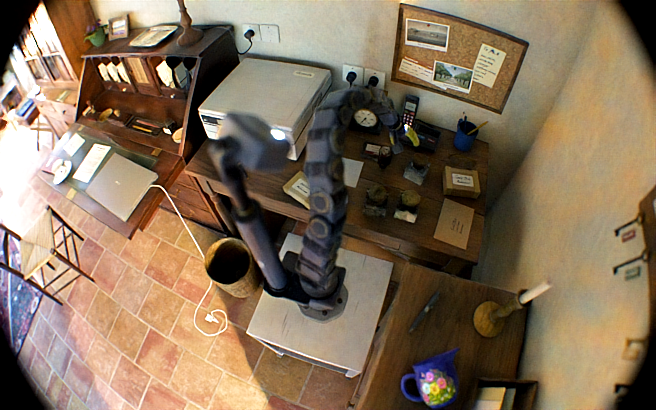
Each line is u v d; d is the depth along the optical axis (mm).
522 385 578
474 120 1159
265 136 407
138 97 1414
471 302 787
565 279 634
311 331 950
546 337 623
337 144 592
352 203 1047
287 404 1322
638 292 332
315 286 769
